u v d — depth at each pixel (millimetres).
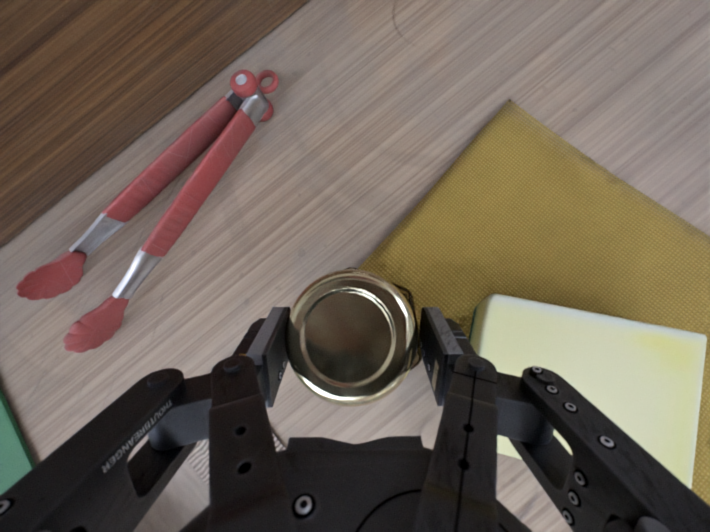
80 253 197
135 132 217
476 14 207
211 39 202
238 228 203
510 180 183
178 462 86
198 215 208
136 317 202
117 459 67
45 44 156
